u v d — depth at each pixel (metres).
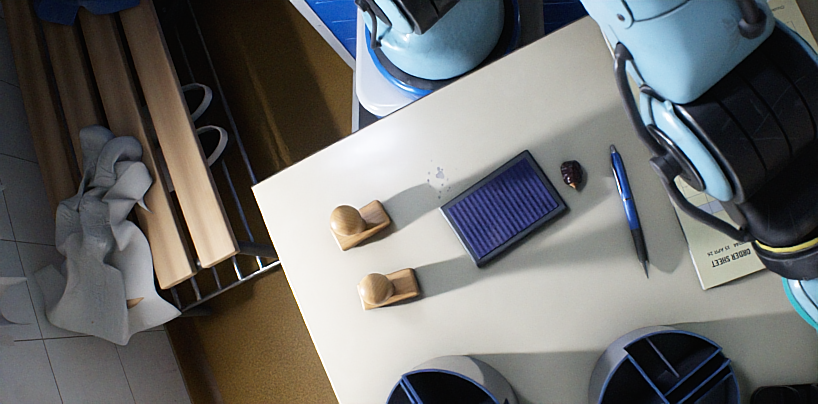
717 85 0.267
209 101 1.387
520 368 0.631
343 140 0.709
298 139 1.542
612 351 0.568
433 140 0.686
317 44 1.569
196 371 1.484
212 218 1.076
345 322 0.678
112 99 1.162
